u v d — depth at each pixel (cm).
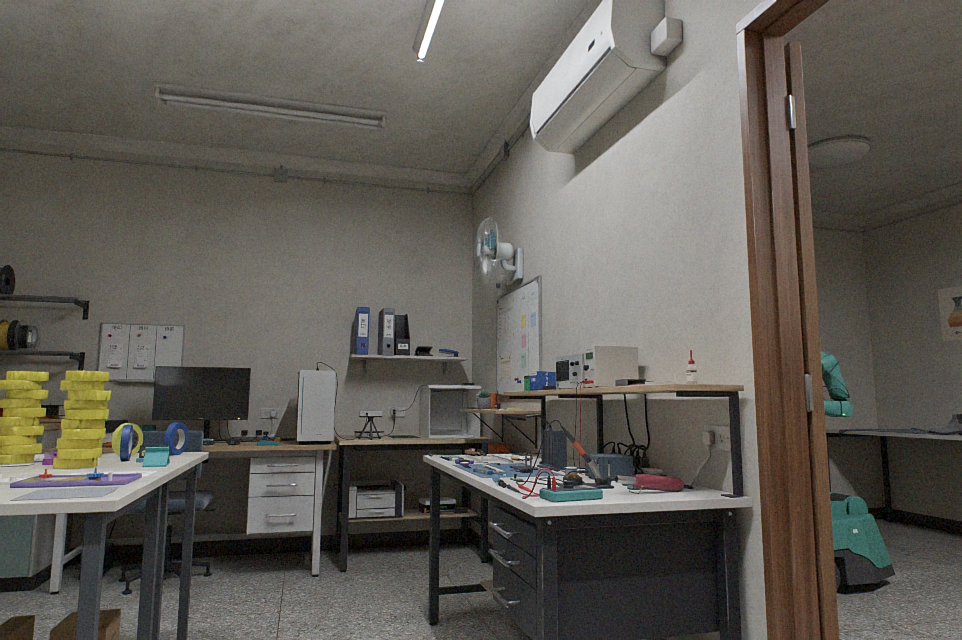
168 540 344.7
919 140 406.9
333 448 358.0
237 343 417.9
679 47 210.5
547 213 323.1
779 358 167.1
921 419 512.5
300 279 434.0
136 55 311.2
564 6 271.1
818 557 164.1
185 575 243.7
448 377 453.5
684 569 166.6
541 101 277.7
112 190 408.8
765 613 161.7
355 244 447.2
